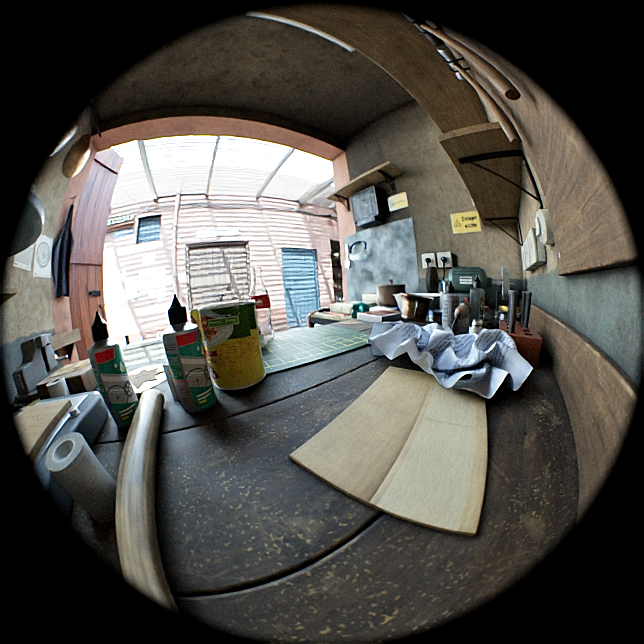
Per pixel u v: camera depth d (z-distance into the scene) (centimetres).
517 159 13.0
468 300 65.7
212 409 16.2
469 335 19.1
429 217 85.8
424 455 9.0
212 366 19.6
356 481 8.1
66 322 32.0
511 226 48.9
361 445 11.1
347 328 50.7
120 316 222.6
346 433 12.5
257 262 398.9
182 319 14.6
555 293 15.0
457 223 73.2
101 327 9.0
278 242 421.7
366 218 114.9
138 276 240.2
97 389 14.1
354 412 15.1
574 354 6.1
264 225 392.8
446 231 80.2
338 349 32.9
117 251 195.8
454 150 21.4
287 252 449.3
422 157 72.9
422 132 63.2
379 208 106.3
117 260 200.3
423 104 23.0
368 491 7.3
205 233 314.1
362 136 98.9
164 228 256.3
